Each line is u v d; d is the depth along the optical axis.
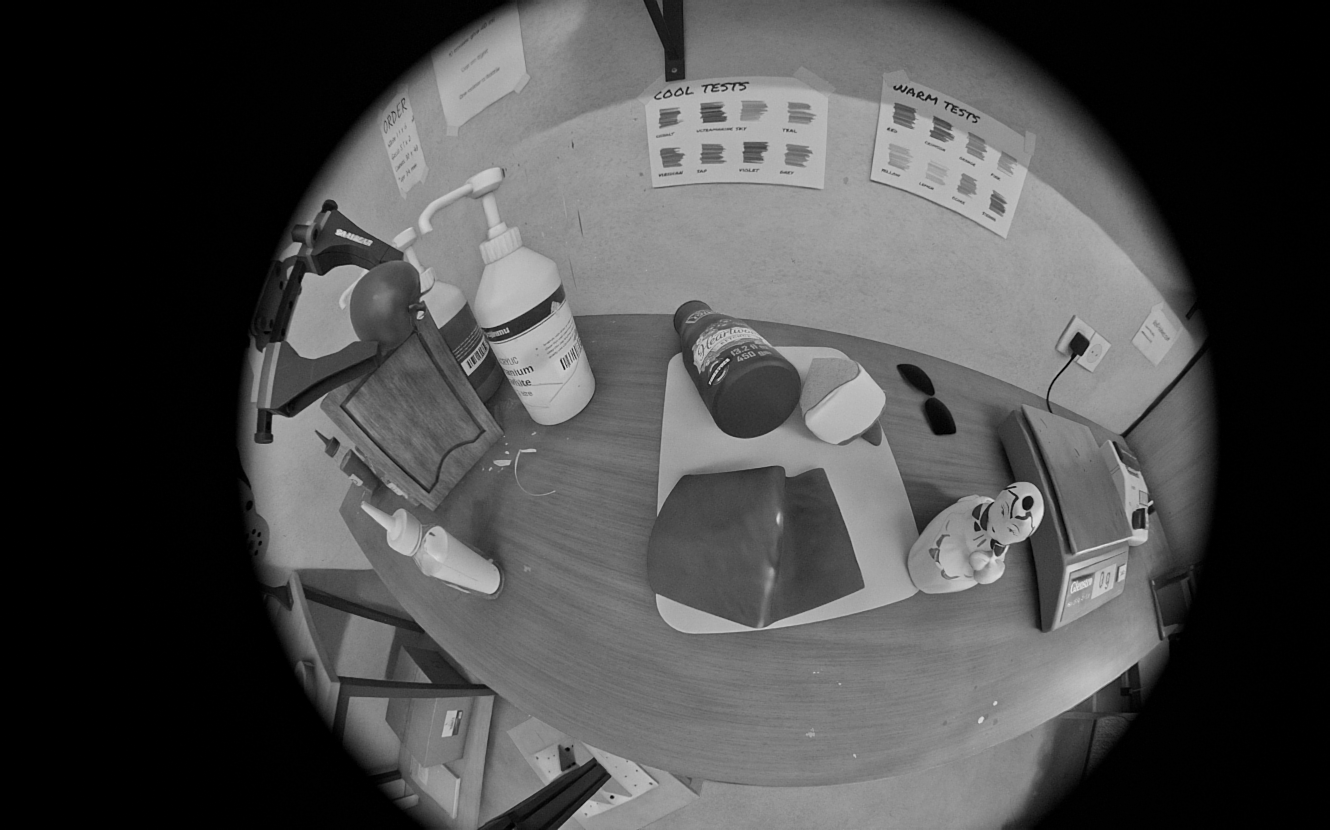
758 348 0.237
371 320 0.073
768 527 0.196
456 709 0.406
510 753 0.483
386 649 0.402
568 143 0.223
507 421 0.325
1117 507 0.145
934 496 0.261
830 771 0.117
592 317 0.460
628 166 0.267
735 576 0.187
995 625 0.169
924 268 0.313
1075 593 0.128
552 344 0.251
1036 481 0.213
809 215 0.304
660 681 0.173
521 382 0.259
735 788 0.528
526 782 0.410
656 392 0.345
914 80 0.101
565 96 0.156
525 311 0.208
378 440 0.151
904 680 0.160
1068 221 0.133
